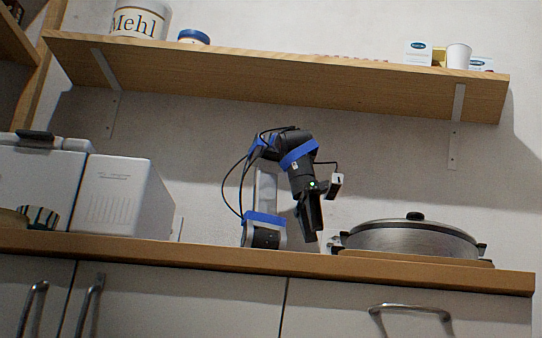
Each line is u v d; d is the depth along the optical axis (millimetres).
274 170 2168
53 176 1870
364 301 1588
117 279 1573
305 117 2377
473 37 2521
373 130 2376
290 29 2488
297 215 1925
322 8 2524
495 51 2507
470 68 2381
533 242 2276
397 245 1890
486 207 2307
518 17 2560
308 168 1907
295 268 1583
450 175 2338
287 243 2228
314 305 1579
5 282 1557
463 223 2284
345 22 2511
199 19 2479
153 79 2306
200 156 2308
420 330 1574
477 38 2521
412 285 1610
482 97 2275
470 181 2335
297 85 2283
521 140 2396
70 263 1579
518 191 2333
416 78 2210
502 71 2481
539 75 2485
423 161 2349
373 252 1633
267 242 1979
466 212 2297
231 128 2348
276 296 1581
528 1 2586
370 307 1581
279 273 1596
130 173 1886
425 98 2300
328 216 2265
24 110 2287
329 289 1593
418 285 1608
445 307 1594
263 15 2500
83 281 1567
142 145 2309
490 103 2302
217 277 1587
